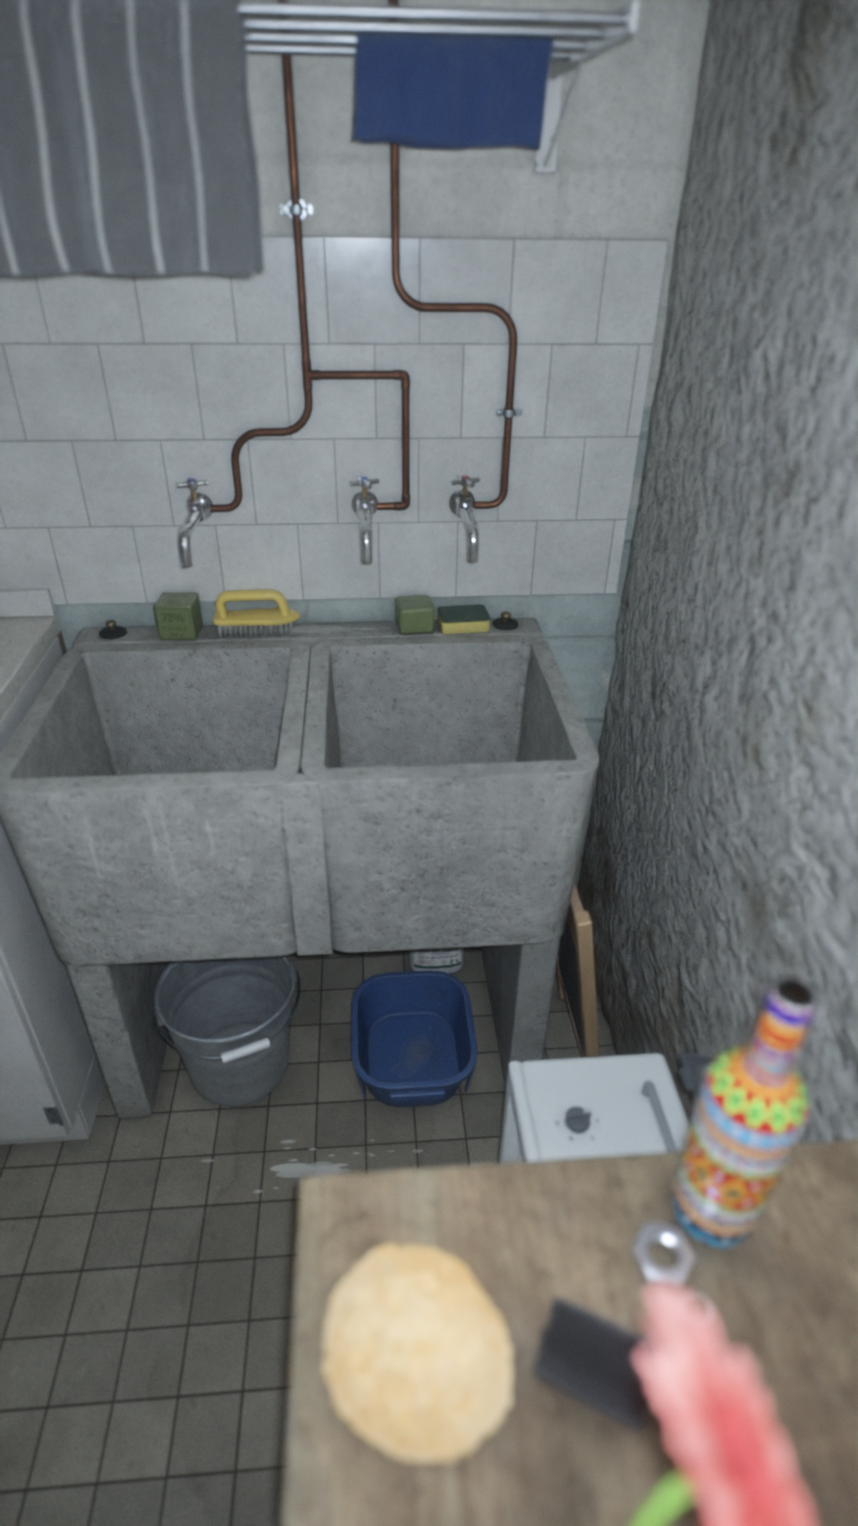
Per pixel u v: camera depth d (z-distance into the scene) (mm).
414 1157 1628
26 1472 1220
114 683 1565
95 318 1329
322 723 1326
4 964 1307
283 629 1616
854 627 886
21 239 928
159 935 1353
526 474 1518
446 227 1304
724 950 1237
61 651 1591
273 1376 1323
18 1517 1178
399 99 1024
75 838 1221
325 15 851
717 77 1163
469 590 1637
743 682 1156
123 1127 1675
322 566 1587
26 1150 1632
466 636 1598
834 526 920
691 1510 592
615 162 1273
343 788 1204
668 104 1237
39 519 1499
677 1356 327
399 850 1282
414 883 1326
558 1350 630
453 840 1279
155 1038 1740
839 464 904
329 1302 702
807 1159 811
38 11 825
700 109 1224
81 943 1350
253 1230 1510
